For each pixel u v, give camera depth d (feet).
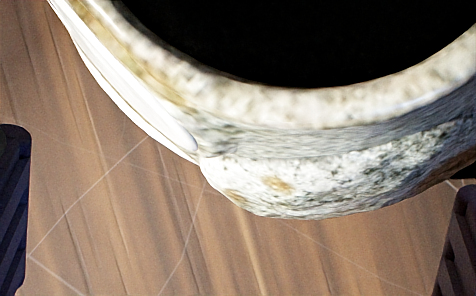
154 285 0.817
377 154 0.585
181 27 0.771
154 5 0.765
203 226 0.810
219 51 0.774
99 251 0.816
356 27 0.767
